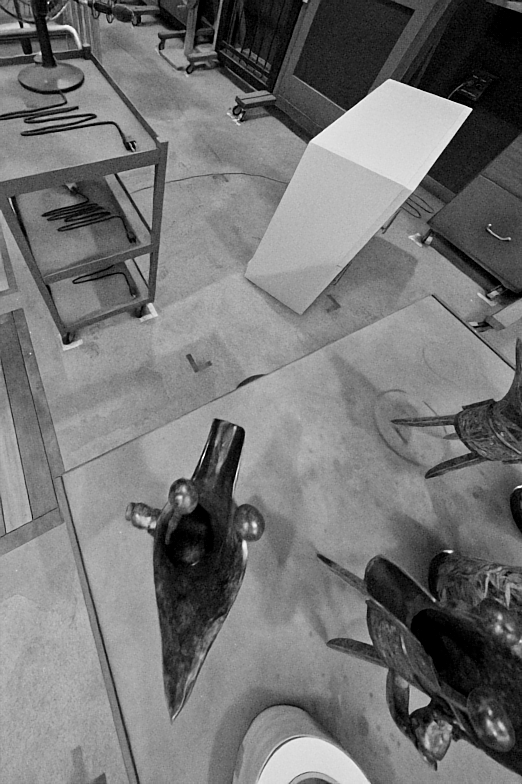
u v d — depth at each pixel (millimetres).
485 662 220
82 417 1223
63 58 1085
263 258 1491
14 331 1410
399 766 279
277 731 265
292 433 432
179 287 1601
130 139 795
